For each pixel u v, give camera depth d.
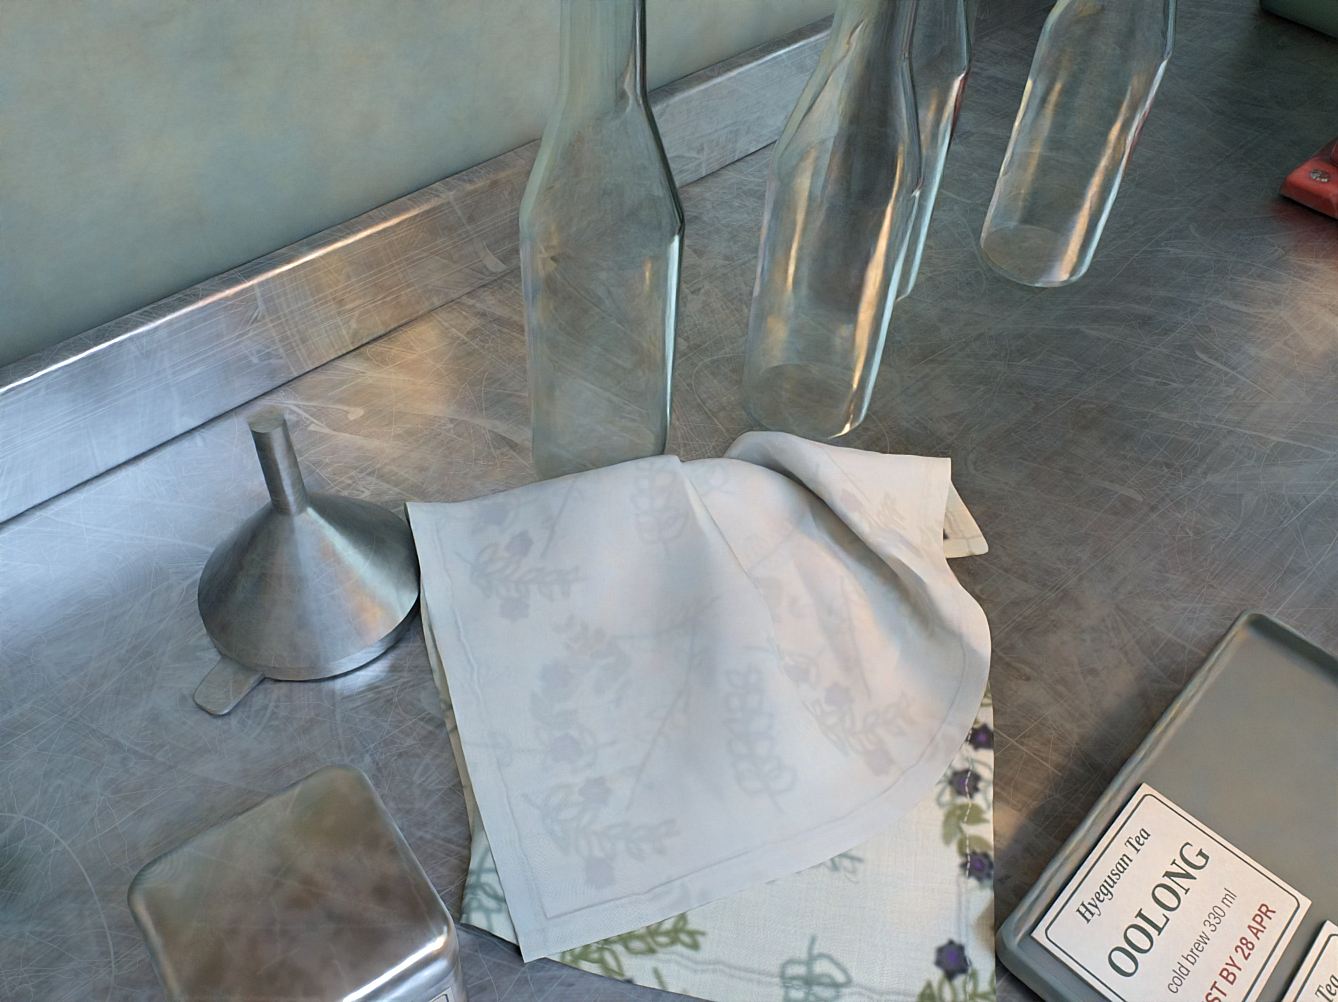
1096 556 0.465
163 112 0.417
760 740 0.380
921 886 0.362
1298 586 0.459
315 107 0.462
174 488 0.466
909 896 0.360
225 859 0.277
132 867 0.356
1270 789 0.390
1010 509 0.481
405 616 0.416
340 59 0.457
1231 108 0.737
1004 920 0.358
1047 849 0.375
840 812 0.375
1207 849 0.371
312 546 0.395
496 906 0.343
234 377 0.488
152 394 0.463
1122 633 0.438
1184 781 0.390
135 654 0.410
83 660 0.407
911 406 0.522
